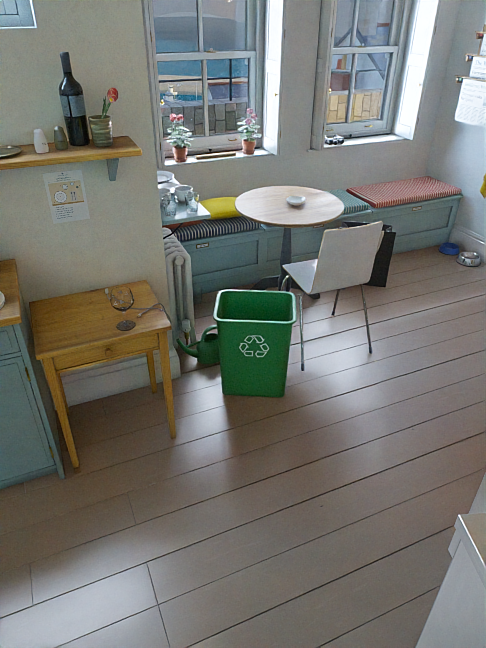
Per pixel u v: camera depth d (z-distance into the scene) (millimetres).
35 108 1815
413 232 4028
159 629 1639
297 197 2974
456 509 2030
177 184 2641
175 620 1663
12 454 1970
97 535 1925
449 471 2193
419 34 3651
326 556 1856
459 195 3993
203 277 3422
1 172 1878
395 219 3877
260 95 3575
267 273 3631
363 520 1985
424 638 1252
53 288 2197
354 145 3864
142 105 1957
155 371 2640
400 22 3760
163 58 3200
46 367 1870
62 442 2326
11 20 1736
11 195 1933
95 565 1823
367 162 4035
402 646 1600
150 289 2224
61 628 1641
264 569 1813
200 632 1632
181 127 3251
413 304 3390
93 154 1756
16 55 1711
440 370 2789
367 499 2069
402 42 3808
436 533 1942
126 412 2496
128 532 1936
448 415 2488
